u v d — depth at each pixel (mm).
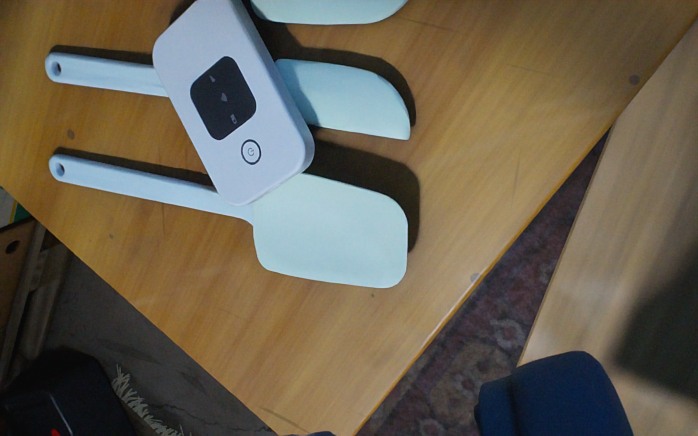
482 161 295
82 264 1652
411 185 314
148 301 427
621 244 341
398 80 300
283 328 382
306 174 319
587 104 267
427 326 336
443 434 1307
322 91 305
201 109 329
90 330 1725
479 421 55
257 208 341
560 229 1067
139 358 1669
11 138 438
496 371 1206
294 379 391
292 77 313
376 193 306
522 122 281
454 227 311
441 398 1281
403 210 321
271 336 388
